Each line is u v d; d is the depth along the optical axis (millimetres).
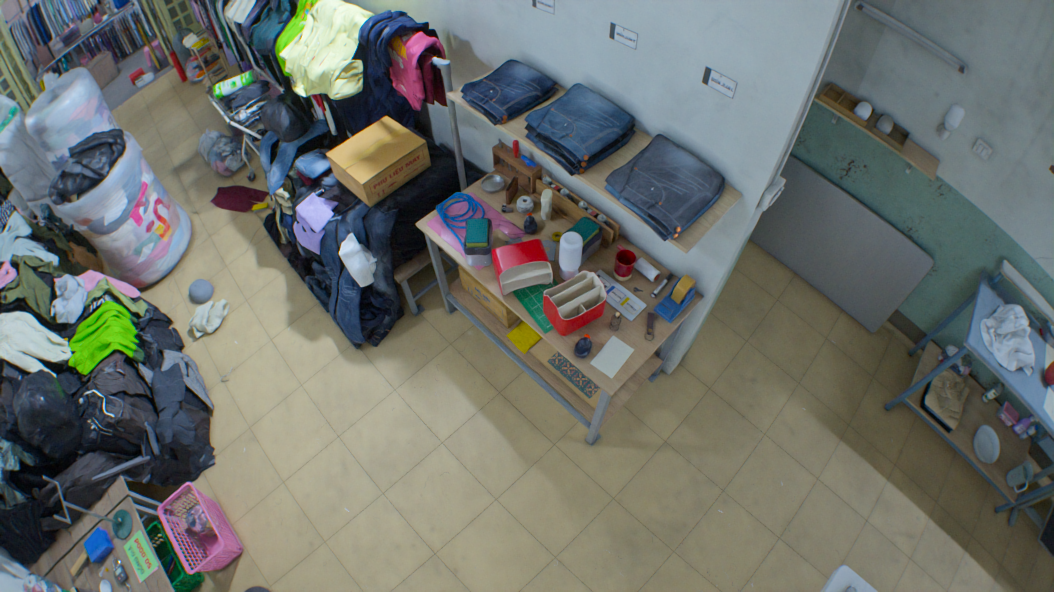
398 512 2211
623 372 1792
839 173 2454
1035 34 1081
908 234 2286
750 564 2013
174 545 1799
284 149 2534
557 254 2093
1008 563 1718
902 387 2467
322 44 2116
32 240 2333
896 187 2196
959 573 1782
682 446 2372
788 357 2622
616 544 2116
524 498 2253
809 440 2342
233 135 3905
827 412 2422
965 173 1800
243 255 3110
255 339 2744
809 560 1988
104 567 1529
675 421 2447
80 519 1641
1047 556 1633
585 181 1529
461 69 2234
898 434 2307
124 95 4707
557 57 1724
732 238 1652
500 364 2650
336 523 2168
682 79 1387
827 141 2395
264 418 2467
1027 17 1069
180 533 1919
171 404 2068
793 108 1161
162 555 1979
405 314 2830
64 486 1532
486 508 2227
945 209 2005
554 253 2095
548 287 1999
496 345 2713
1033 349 1636
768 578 1964
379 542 2125
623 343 1856
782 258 2974
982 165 1693
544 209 2128
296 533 2128
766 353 2642
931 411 2134
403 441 2414
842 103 2092
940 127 1781
